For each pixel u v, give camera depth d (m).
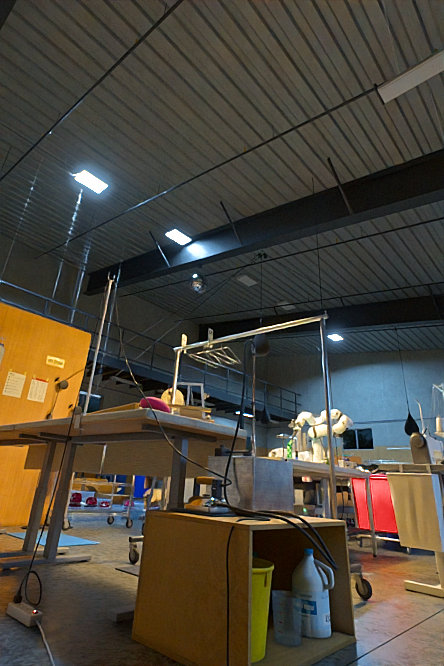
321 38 4.986
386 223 8.471
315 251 10.190
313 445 3.556
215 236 9.928
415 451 2.941
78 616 1.656
